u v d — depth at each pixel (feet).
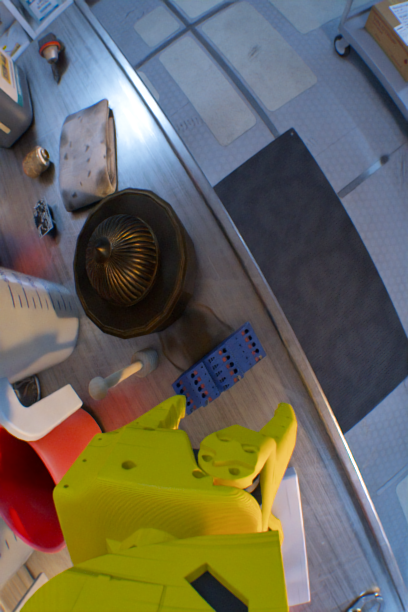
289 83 3.460
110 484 0.217
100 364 0.902
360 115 3.302
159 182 0.867
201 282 0.848
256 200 3.561
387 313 3.282
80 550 0.236
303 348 3.474
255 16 3.517
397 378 3.255
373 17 2.538
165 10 3.758
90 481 0.225
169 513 0.210
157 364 0.860
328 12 3.313
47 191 0.939
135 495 0.212
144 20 3.819
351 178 3.352
